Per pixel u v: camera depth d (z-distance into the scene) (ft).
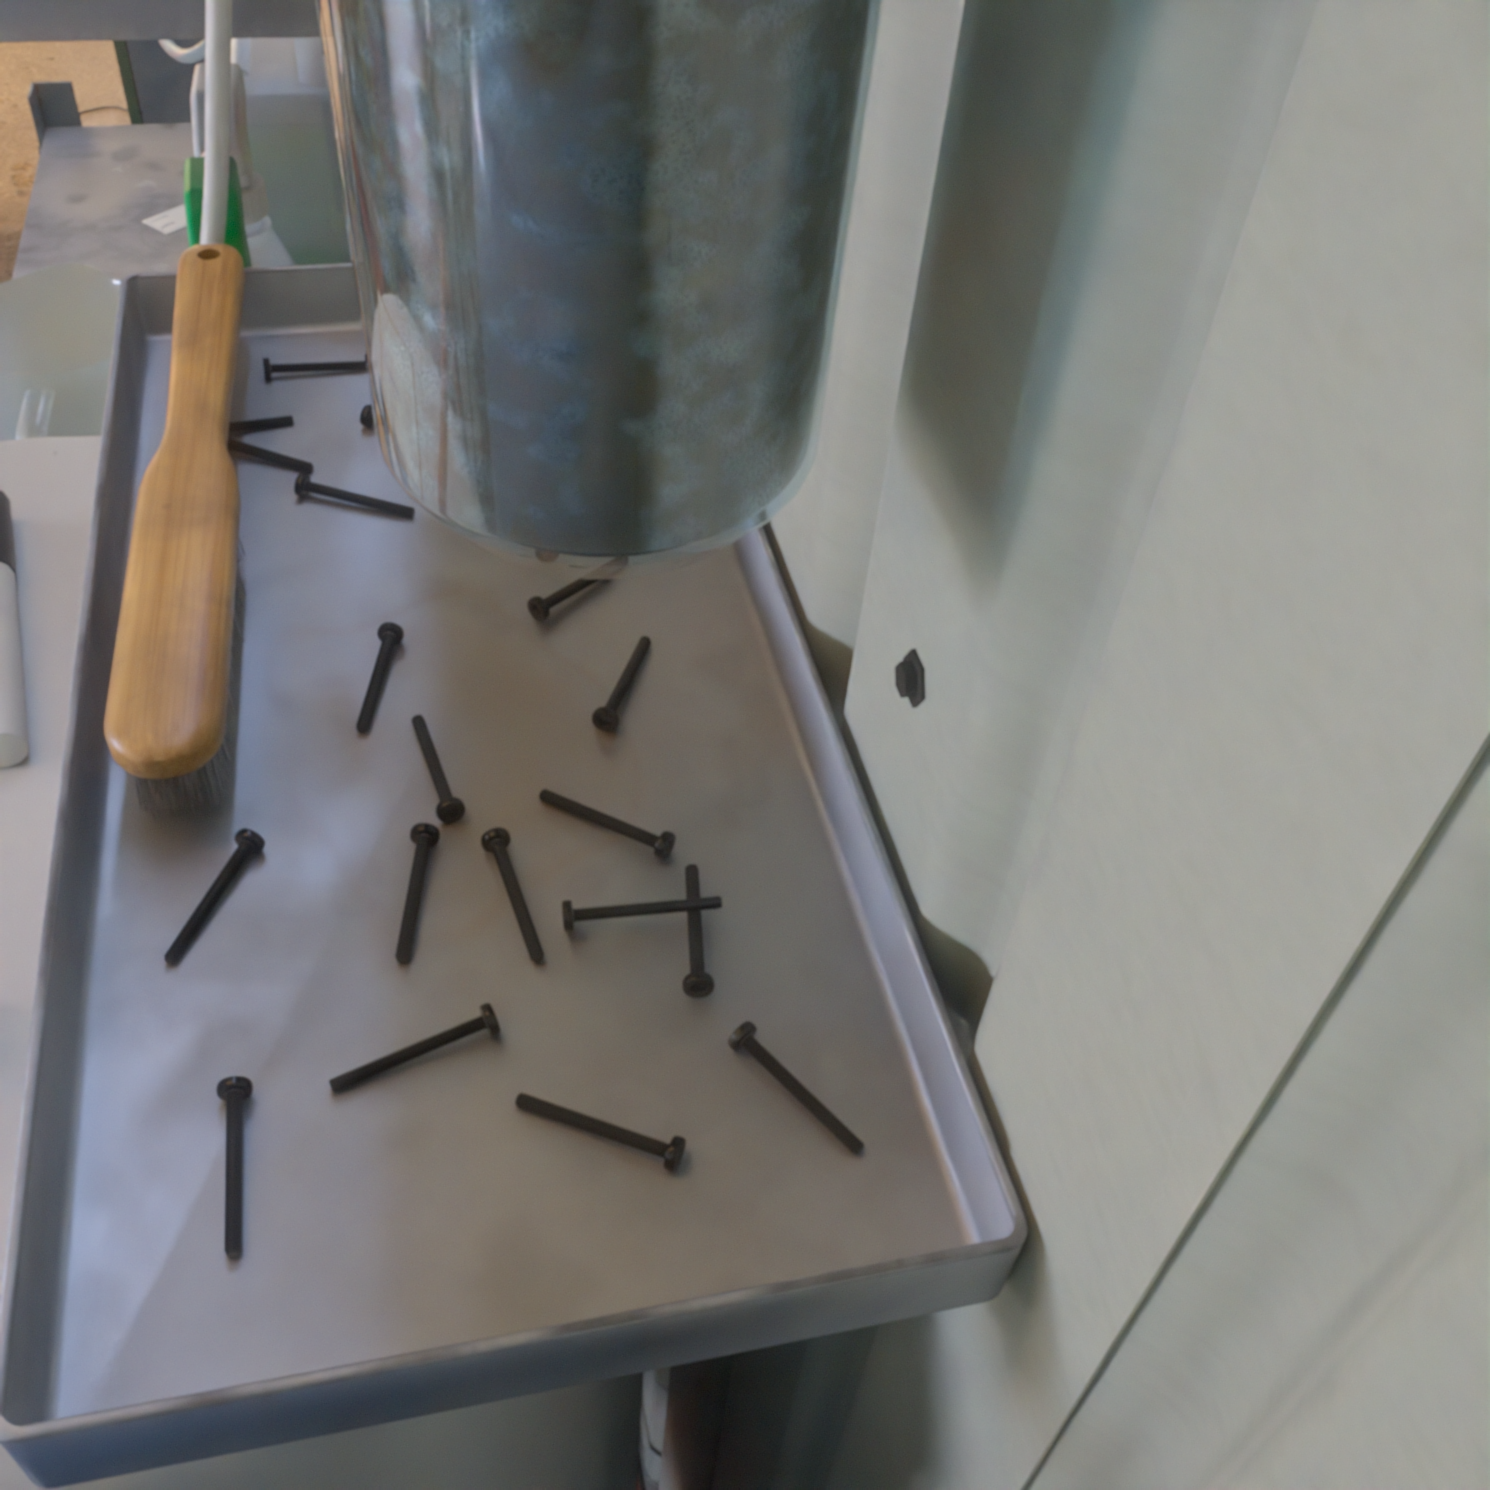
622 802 1.413
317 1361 1.027
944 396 1.054
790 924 1.327
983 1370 1.202
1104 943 0.890
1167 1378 0.941
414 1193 1.120
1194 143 0.744
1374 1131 0.706
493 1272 1.082
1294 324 0.640
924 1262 1.020
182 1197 1.103
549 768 1.437
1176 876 0.793
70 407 3.399
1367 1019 0.667
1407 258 0.560
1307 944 0.678
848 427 1.310
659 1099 1.193
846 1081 1.217
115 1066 1.175
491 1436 1.605
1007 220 0.916
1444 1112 0.661
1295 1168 0.754
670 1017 1.248
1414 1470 0.645
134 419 1.774
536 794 1.412
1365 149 0.581
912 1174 1.163
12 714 1.541
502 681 1.517
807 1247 1.114
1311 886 0.670
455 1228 1.103
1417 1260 0.660
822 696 1.408
